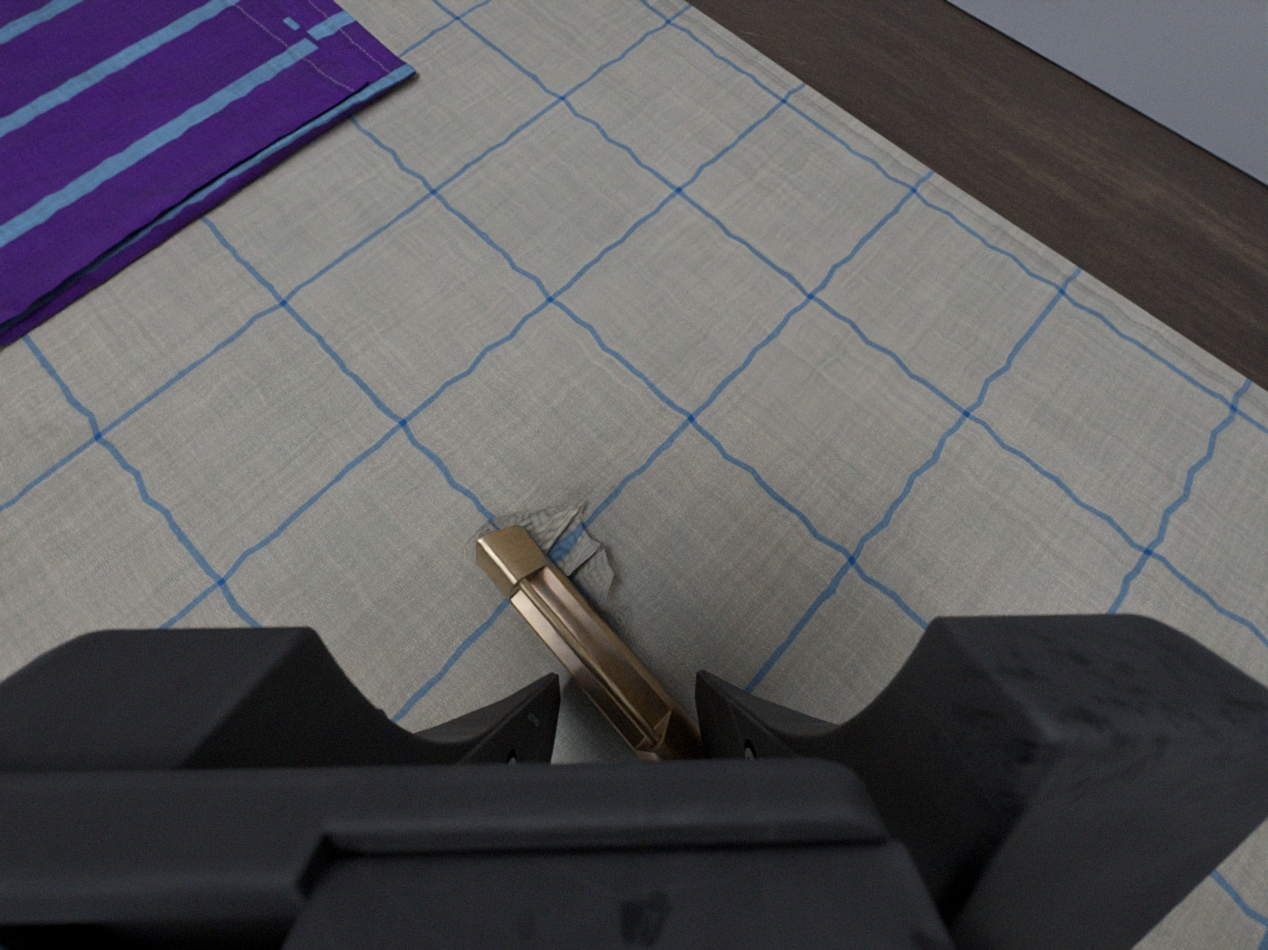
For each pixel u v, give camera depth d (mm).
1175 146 211
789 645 146
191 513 154
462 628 145
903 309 182
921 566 154
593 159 201
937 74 222
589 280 183
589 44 221
